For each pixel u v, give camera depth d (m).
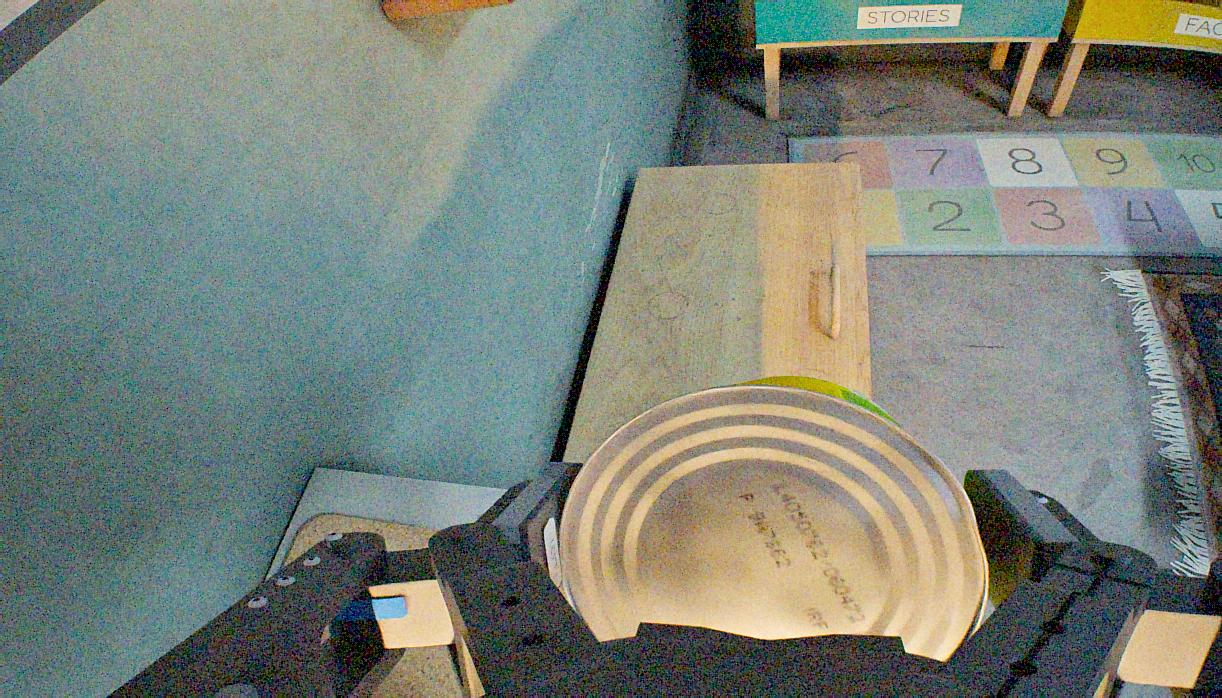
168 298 0.353
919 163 1.762
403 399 0.595
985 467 1.231
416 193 0.596
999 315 1.428
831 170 1.216
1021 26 1.531
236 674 0.067
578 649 0.064
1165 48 1.780
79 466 0.304
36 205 0.275
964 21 1.558
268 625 0.078
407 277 0.591
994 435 1.265
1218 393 1.196
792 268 1.090
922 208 1.660
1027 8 1.481
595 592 0.123
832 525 0.109
